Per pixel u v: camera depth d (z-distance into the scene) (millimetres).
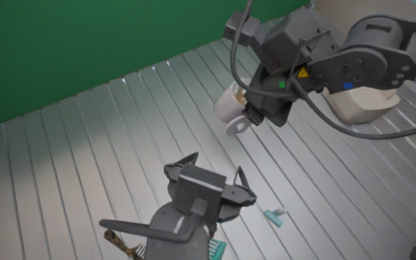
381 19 259
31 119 759
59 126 746
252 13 889
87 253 577
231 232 597
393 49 231
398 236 589
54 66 679
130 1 628
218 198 199
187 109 771
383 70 244
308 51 296
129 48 753
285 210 548
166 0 676
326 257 569
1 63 601
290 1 936
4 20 527
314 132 728
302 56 297
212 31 868
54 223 610
